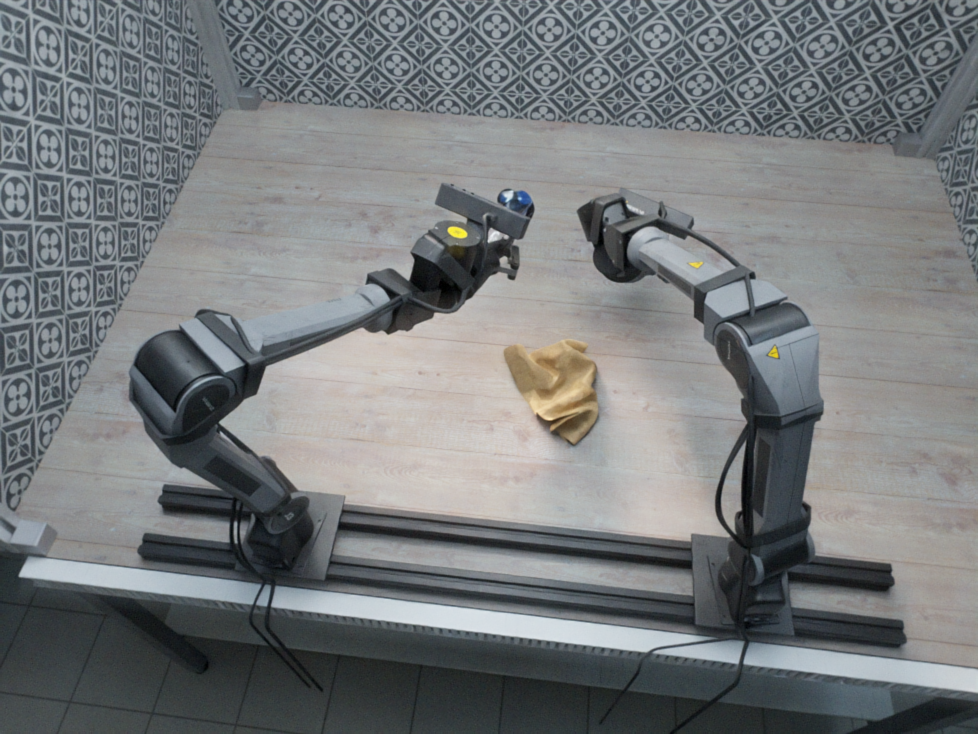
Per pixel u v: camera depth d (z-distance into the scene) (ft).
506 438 3.821
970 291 4.378
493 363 4.095
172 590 3.383
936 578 3.386
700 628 3.263
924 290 4.384
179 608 5.254
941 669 3.168
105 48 3.964
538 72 5.017
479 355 4.127
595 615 3.298
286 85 5.343
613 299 4.357
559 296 4.372
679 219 3.583
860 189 4.893
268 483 2.848
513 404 3.940
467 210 3.127
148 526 3.552
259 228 4.712
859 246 4.594
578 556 3.455
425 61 5.050
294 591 3.377
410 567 3.327
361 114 5.381
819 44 4.624
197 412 2.224
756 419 2.470
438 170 5.024
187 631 5.162
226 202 4.853
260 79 5.328
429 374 4.055
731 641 3.240
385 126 5.300
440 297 3.023
